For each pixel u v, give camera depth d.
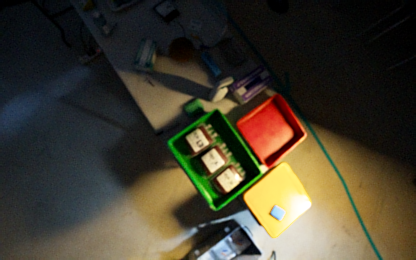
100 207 1.610
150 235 1.639
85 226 1.569
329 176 1.957
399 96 2.251
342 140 2.039
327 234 1.871
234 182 1.033
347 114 2.094
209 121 1.084
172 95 1.078
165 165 1.740
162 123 1.051
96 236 1.571
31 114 1.621
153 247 1.628
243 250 1.708
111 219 1.610
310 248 1.826
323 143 1.996
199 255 1.470
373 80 2.224
